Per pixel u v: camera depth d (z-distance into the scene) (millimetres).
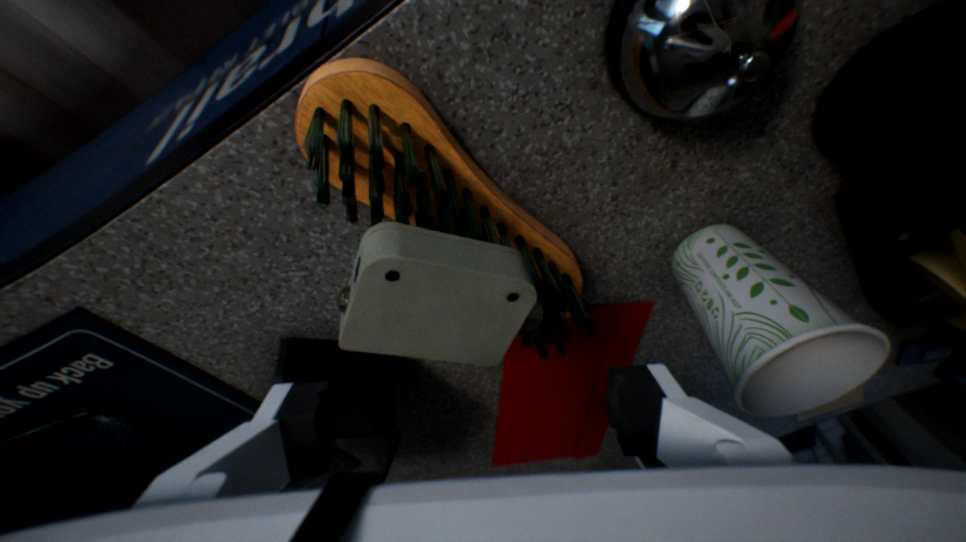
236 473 111
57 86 1064
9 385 330
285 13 706
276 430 119
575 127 281
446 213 256
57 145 1135
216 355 348
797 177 333
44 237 576
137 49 1037
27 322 305
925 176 319
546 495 84
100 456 376
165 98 846
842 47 279
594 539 77
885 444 2556
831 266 398
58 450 363
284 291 322
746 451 104
